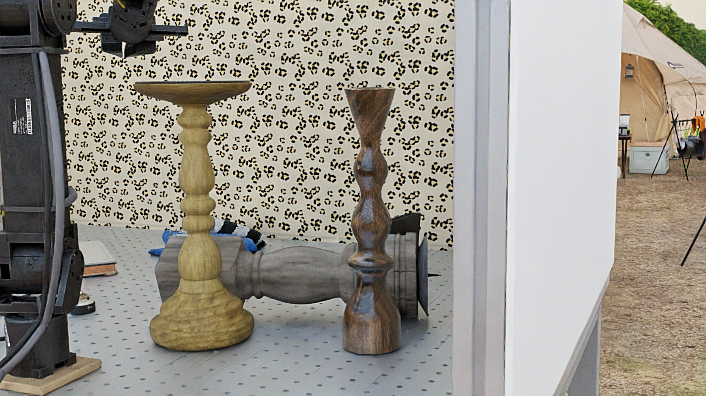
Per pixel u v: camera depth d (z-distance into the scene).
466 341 0.614
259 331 1.004
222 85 0.891
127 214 1.712
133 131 1.679
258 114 1.563
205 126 0.941
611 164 1.235
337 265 1.035
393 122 1.461
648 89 10.913
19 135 0.820
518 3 0.567
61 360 0.844
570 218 0.850
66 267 0.840
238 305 0.968
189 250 0.951
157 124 1.654
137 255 1.446
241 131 1.582
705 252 5.138
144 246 1.523
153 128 1.659
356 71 1.475
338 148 1.509
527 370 0.659
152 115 1.656
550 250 0.739
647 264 4.831
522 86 0.590
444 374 0.852
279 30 1.523
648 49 11.228
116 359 0.909
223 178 1.612
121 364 0.893
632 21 11.660
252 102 1.564
